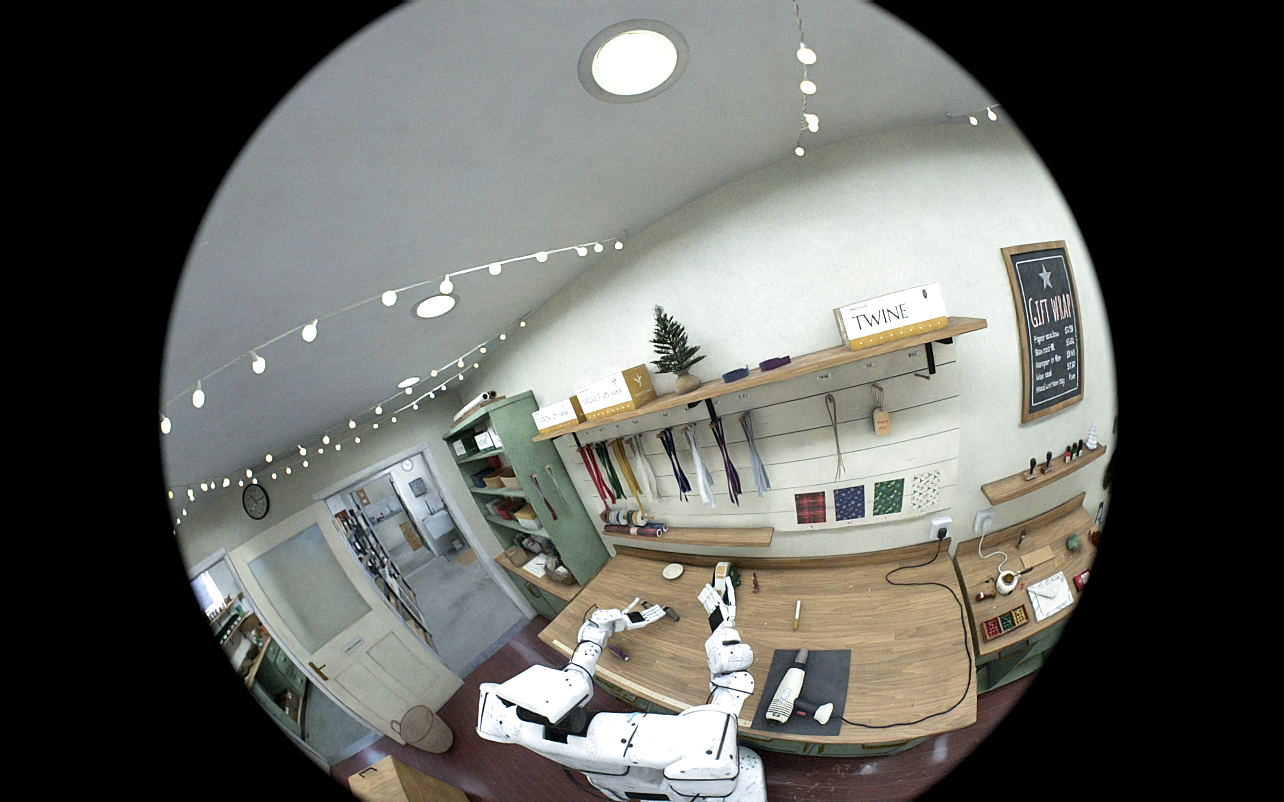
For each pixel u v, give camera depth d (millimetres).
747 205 636
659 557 1384
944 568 477
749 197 621
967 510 471
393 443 1642
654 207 702
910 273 449
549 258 809
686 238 779
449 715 921
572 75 184
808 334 694
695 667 685
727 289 779
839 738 219
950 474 499
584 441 1364
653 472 1183
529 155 341
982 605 246
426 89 101
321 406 760
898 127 232
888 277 496
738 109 310
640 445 1117
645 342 1007
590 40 120
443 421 2040
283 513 734
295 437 767
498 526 2168
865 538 753
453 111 166
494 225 512
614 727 225
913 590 509
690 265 810
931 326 367
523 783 457
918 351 497
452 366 1472
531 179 413
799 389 746
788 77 193
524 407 1439
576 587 1442
